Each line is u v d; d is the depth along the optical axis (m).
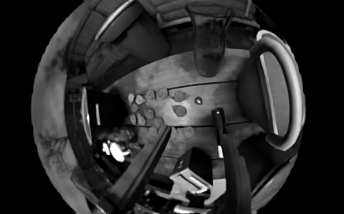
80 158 1.913
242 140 0.177
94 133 0.216
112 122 0.310
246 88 0.108
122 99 0.375
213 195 0.259
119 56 1.347
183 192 0.346
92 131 0.202
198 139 0.242
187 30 0.882
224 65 0.187
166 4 0.374
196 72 0.228
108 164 1.633
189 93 0.244
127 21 0.288
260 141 0.115
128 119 0.364
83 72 2.208
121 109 0.369
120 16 0.208
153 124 0.306
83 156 2.160
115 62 1.521
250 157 0.097
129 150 0.362
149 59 0.978
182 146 0.266
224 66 0.188
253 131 0.157
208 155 0.229
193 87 0.237
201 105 0.232
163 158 0.303
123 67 1.506
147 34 0.541
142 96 0.317
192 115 0.246
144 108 0.317
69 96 1.827
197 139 0.244
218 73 0.200
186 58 0.235
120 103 0.373
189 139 0.254
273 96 0.092
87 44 0.964
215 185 0.262
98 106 0.210
